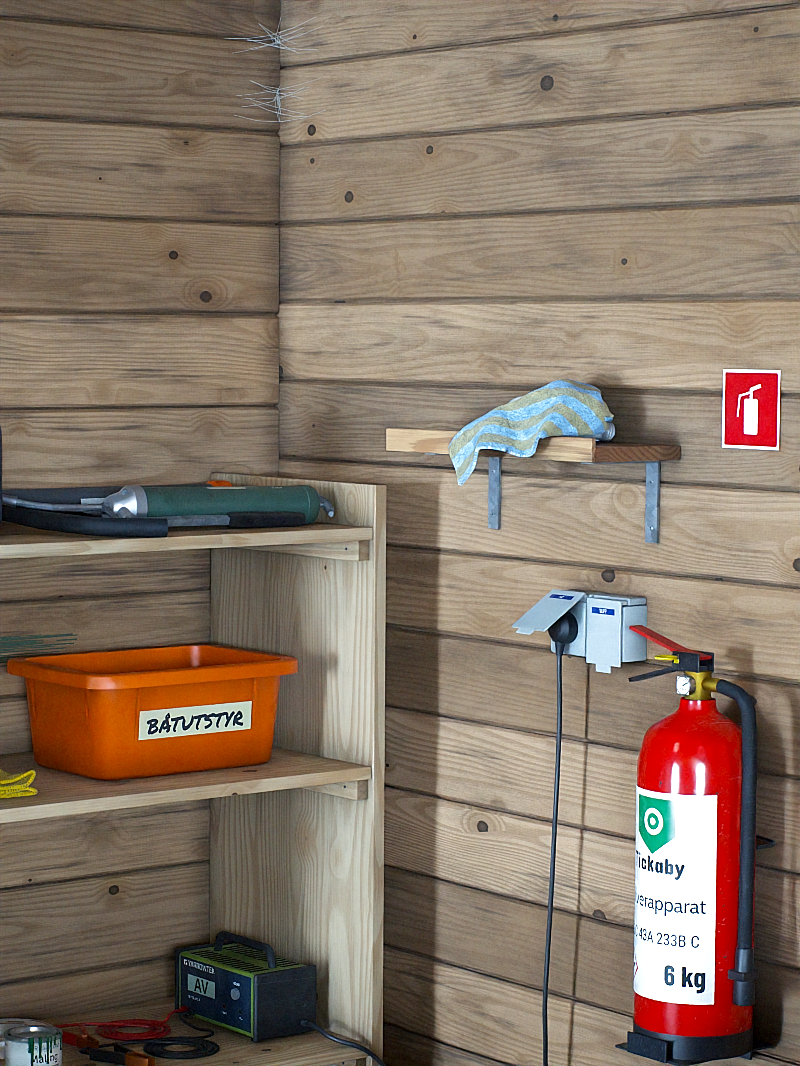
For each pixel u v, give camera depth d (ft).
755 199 11.286
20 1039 12.008
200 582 13.703
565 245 12.194
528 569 12.474
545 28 12.242
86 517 11.892
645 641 11.872
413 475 13.103
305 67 13.665
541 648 12.464
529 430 11.643
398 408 13.176
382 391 13.268
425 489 13.036
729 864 11.065
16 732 13.091
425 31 12.905
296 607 13.155
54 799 11.768
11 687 13.057
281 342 13.901
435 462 12.970
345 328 13.477
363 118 13.304
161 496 12.361
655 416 11.784
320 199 13.603
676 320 11.659
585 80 12.051
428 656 13.070
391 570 13.266
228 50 13.617
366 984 12.832
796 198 11.111
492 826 12.741
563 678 12.317
